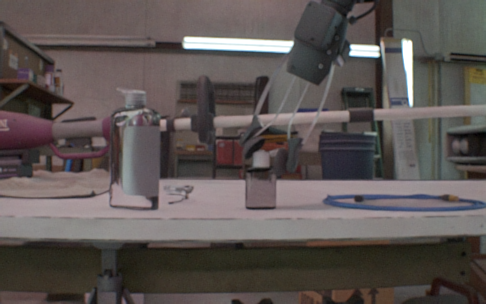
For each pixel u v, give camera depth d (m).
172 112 6.223
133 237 0.584
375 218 0.625
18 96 2.988
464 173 6.703
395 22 6.640
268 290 1.173
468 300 1.048
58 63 6.051
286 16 6.442
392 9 6.339
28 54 3.159
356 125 6.539
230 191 1.059
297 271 1.183
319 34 0.623
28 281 1.099
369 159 2.217
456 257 1.240
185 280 1.148
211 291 1.155
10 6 5.972
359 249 1.205
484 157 4.534
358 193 1.040
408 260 1.222
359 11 6.572
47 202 0.735
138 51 6.191
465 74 6.718
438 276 1.180
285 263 1.180
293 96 6.432
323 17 0.621
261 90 5.972
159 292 1.139
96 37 5.784
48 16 6.036
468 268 1.244
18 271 1.096
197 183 1.348
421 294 3.004
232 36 6.344
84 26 6.094
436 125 6.691
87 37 5.771
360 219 0.622
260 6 6.393
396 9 6.646
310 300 2.268
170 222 0.590
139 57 6.189
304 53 0.659
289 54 0.679
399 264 1.219
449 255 1.238
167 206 0.724
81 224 0.576
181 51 6.264
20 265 1.097
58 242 3.049
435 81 6.712
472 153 4.902
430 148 6.670
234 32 6.347
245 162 3.643
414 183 1.471
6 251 1.094
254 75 6.372
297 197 0.923
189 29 6.275
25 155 1.198
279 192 1.049
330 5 0.643
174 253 1.146
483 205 0.724
